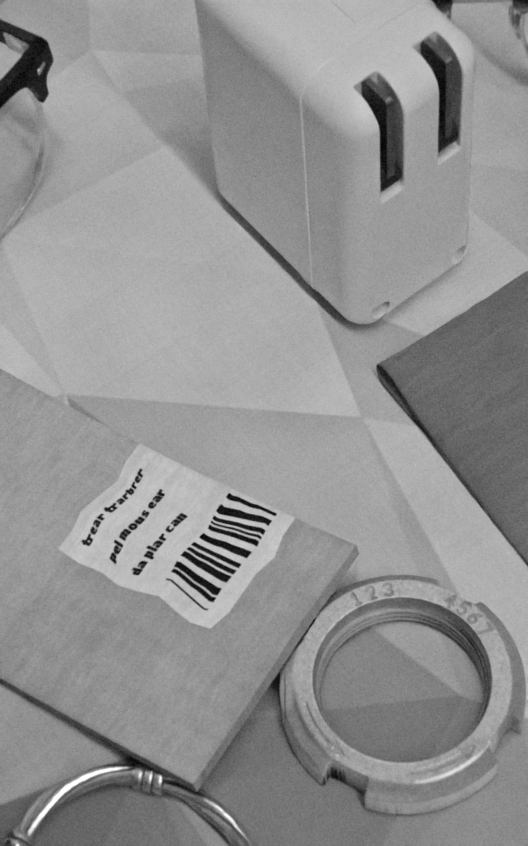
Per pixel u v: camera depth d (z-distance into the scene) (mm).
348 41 533
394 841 521
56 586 556
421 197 562
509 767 529
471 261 609
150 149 636
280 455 579
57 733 541
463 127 552
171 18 662
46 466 577
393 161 542
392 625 551
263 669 531
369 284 577
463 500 569
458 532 564
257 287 608
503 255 609
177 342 600
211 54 564
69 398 593
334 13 538
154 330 603
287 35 535
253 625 539
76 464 576
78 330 604
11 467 577
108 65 654
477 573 557
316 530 551
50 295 611
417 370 582
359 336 598
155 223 622
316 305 604
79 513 568
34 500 571
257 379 592
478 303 596
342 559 544
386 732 536
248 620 540
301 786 530
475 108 637
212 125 592
